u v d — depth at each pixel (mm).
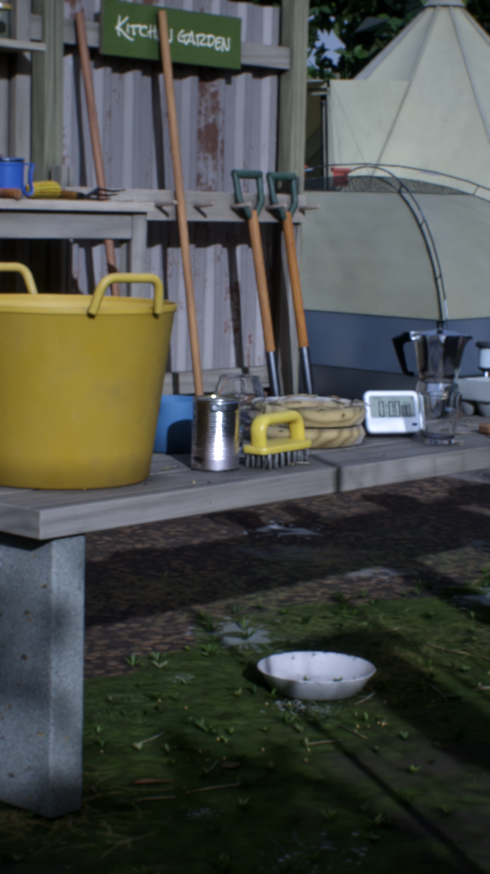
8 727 2467
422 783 2629
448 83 12563
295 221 5771
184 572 4102
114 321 2454
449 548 4479
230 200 5530
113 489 2514
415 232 7847
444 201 8344
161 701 3029
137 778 2619
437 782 2635
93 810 2476
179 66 5554
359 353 7883
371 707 3024
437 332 3452
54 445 2476
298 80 5851
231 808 2498
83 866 2267
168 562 4213
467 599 3891
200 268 5721
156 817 2454
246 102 5764
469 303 7798
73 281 5285
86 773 2636
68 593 2401
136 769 2660
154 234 5537
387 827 2437
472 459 3057
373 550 4427
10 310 2430
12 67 4893
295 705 2994
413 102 12448
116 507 2429
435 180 11968
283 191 5802
